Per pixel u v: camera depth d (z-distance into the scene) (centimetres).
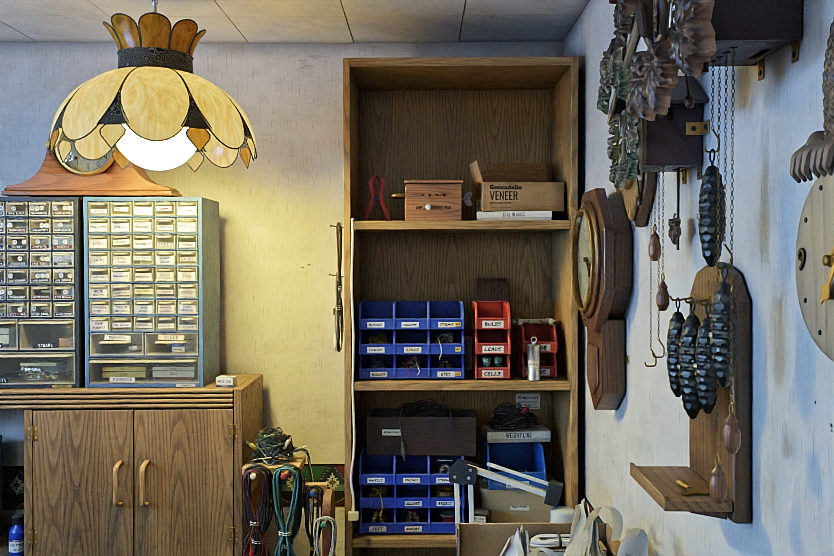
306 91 237.1
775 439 95.8
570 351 205.1
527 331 223.8
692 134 119.2
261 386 233.6
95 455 209.4
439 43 236.7
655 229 125.0
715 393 103.3
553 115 230.7
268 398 238.9
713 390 103.0
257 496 228.0
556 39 234.1
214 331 222.9
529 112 232.8
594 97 194.1
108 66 237.3
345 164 204.0
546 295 233.8
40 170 213.4
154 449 209.3
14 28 223.4
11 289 213.4
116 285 214.8
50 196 216.9
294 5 201.3
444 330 221.4
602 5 185.8
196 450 209.2
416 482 207.9
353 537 207.5
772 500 96.8
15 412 239.4
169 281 212.6
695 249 122.9
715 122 114.7
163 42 178.8
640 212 146.3
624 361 164.1
